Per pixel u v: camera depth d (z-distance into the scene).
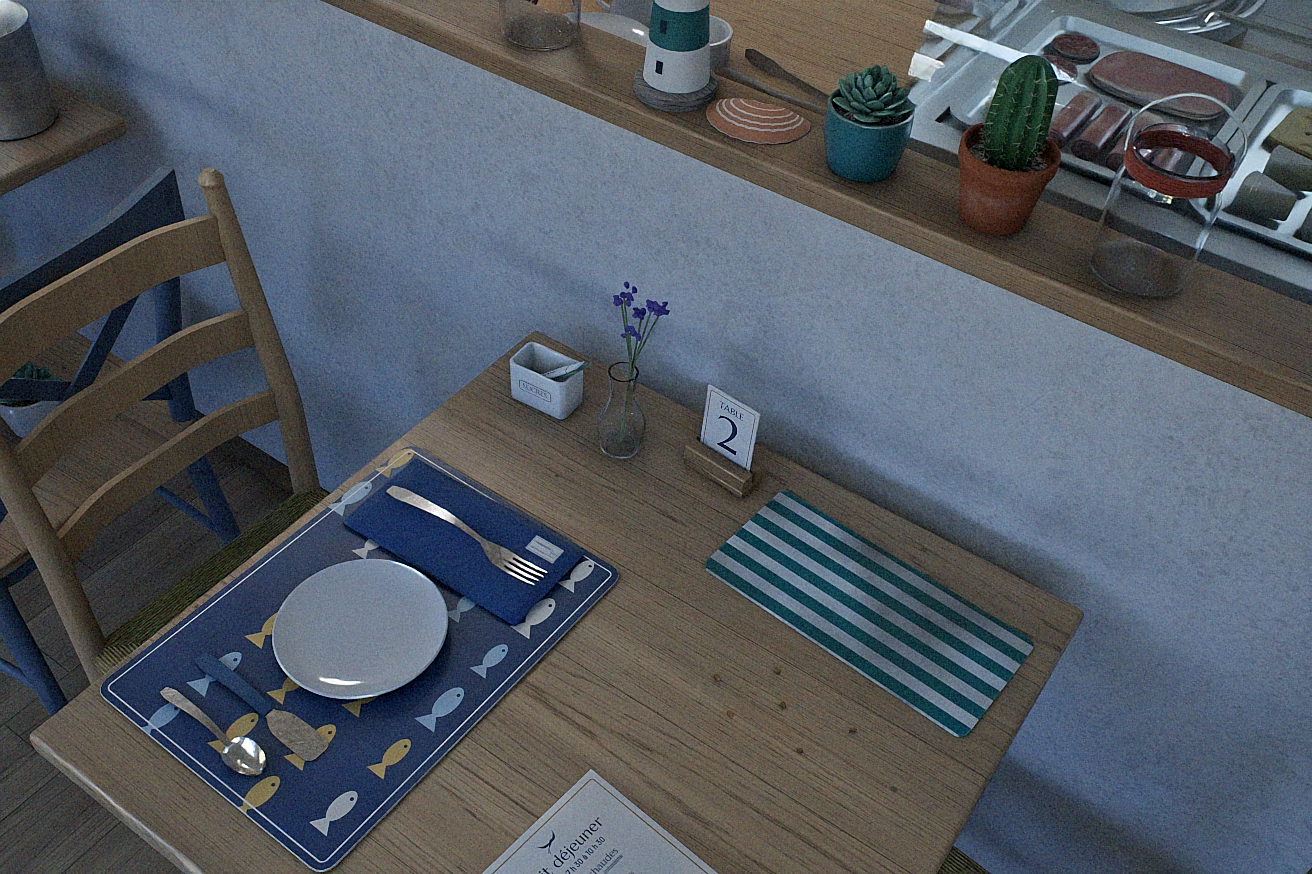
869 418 1.372
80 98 1.842
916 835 1.084
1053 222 1.200
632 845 1.063
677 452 1.394
